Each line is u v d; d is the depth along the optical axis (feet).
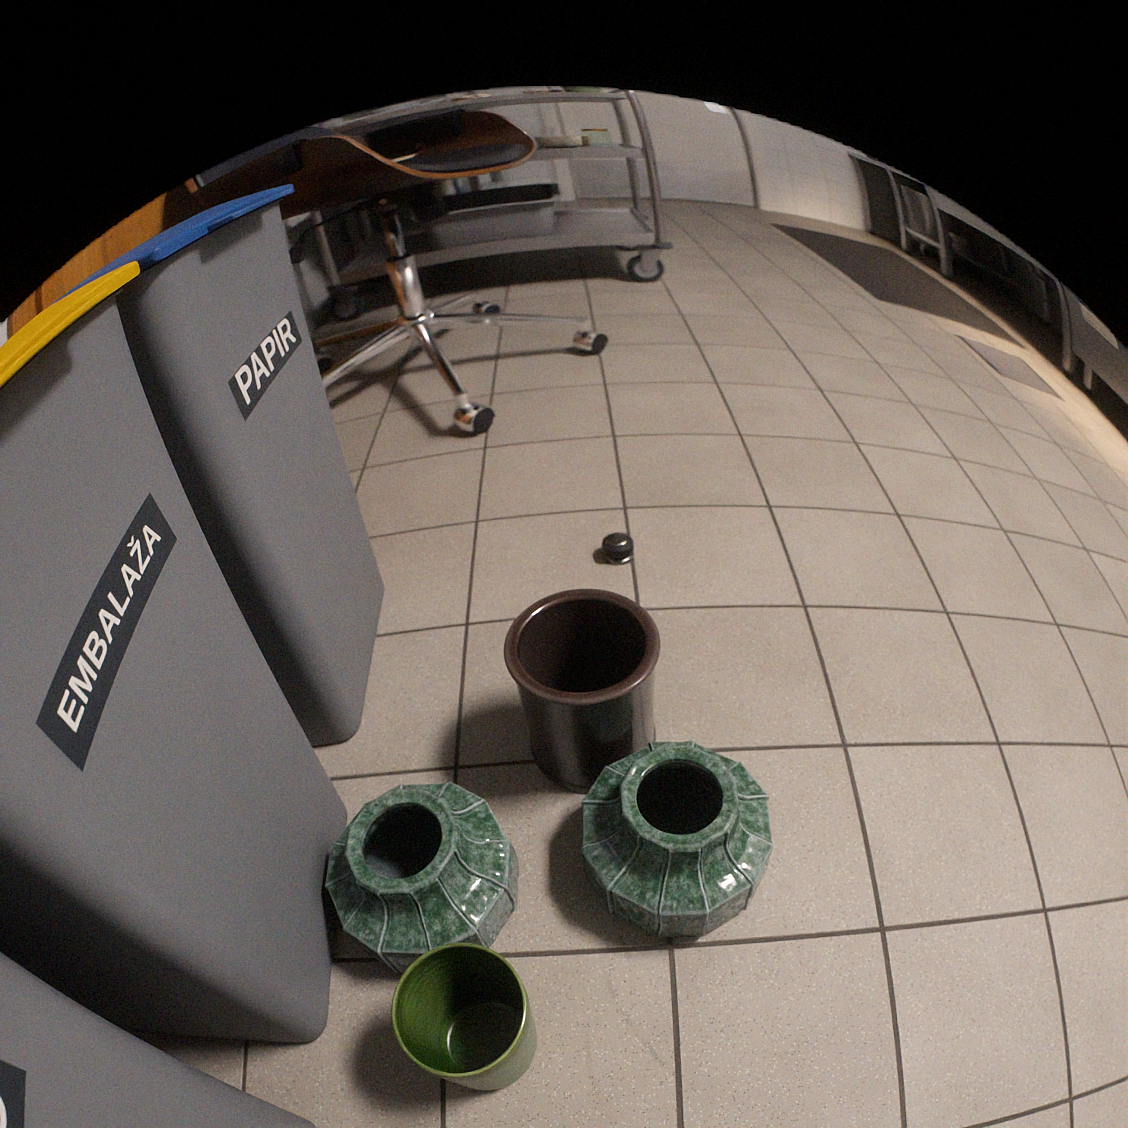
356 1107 2.048
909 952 2.059
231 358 1.341
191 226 0.827
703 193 6.894
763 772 2.379
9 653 0.799
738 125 4.634
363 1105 2.049
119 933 1.228
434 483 3.279
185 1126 1.267
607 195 7.172
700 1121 1.933
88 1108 0.956
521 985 1.755
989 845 2.169
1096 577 2.690
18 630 0.813
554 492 3.133
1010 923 2.044
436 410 3.653
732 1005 2.066
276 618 1.990
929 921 2.092
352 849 1.997
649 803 2.317
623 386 3.580
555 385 3.650
